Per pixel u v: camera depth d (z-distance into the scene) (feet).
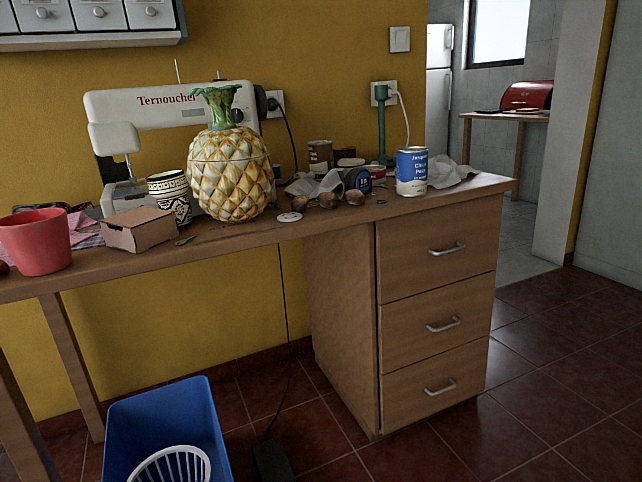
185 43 3.700
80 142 3.614
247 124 3.098
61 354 3.788
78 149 3.625
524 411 4.192
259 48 3.970
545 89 8.729
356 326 3.681
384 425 3.760
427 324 3.560
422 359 3.682
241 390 4.814
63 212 2.238
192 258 2.454
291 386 4.814
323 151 3.790
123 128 2.804
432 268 3.368
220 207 2.625
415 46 4.641
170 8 3.075
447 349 3.779
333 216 2.806
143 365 4.535
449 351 3.800
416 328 3.519
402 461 3.755
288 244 4.791
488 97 11.220
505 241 8.375
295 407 4.494
